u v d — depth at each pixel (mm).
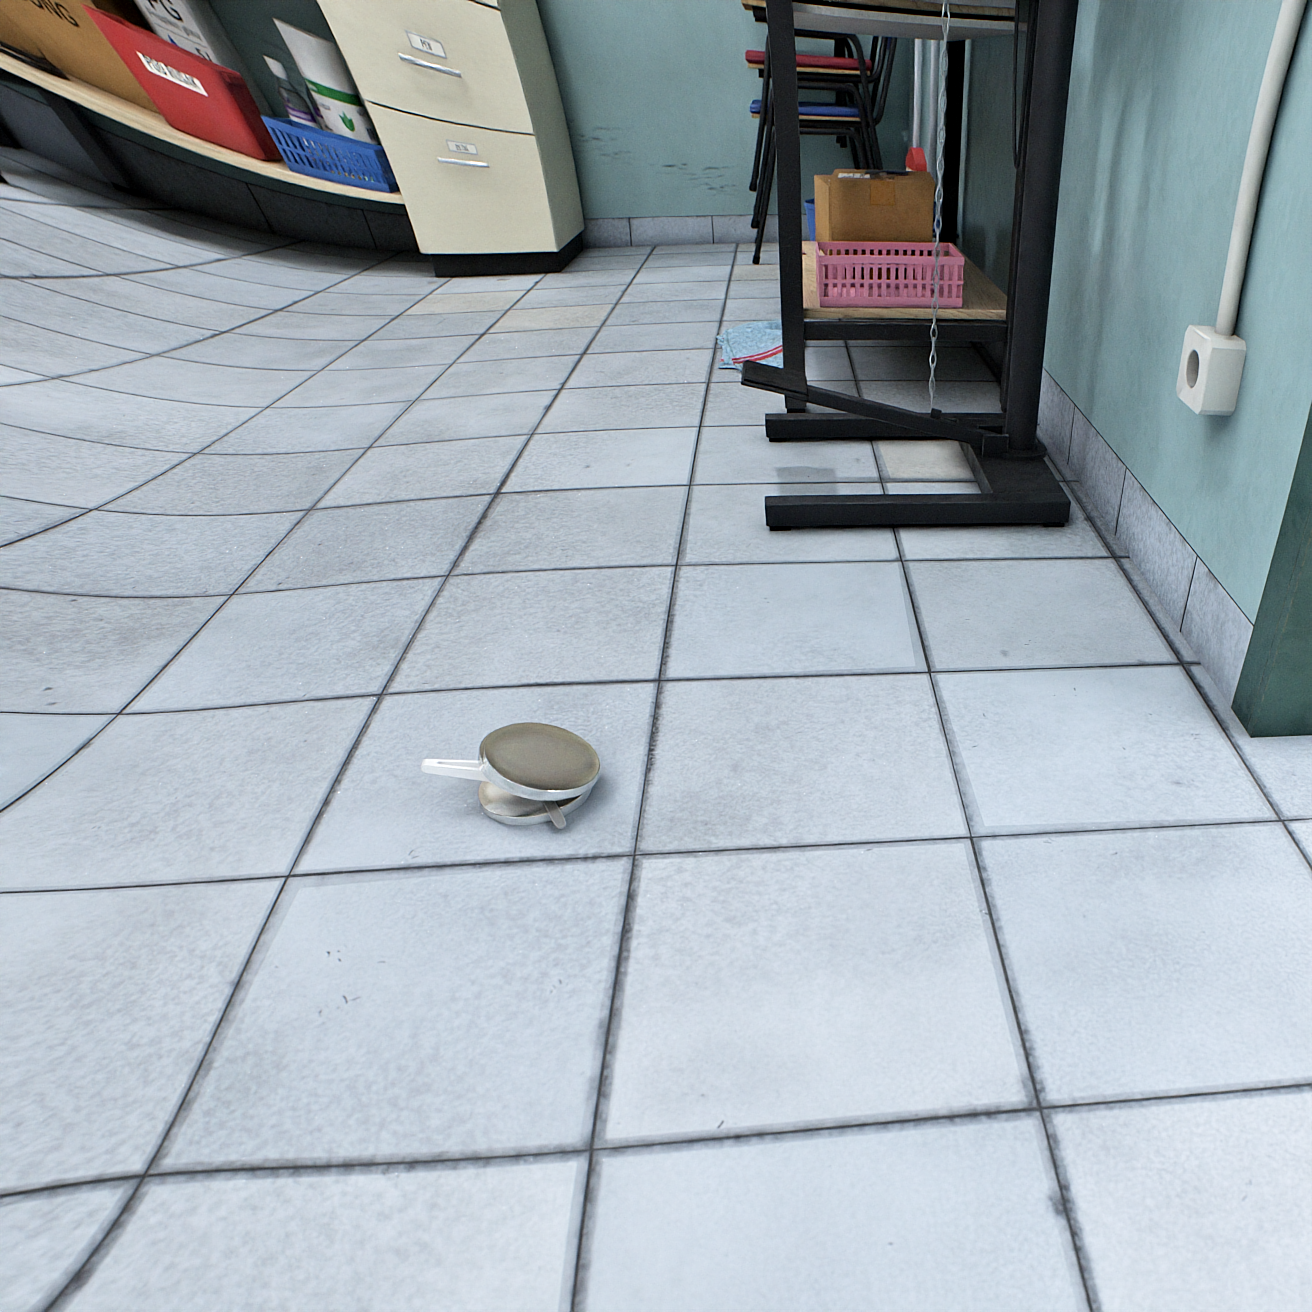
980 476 1491
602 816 882
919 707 1043
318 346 2186
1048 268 1346
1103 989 751
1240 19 911
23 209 2615
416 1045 683
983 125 2045
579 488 1473
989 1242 593
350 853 831
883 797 922
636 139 3111
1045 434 1747
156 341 2063
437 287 2758
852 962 761
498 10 2525
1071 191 1469
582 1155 625
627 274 2885
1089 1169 633
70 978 710
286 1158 608
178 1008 693
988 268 2118
